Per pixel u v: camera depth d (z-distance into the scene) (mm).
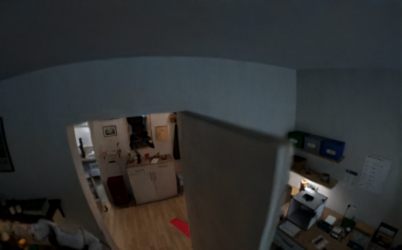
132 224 2342
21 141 670
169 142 3344
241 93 1461
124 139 2912
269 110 1664
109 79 961
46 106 762
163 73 1126
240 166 576
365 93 1041
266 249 493
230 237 702
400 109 715
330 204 1443
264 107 1622
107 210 2574
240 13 476
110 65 944
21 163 675
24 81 629
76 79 847
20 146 667
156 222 2466
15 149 640
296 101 1863
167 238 2116
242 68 1421
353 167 1209
